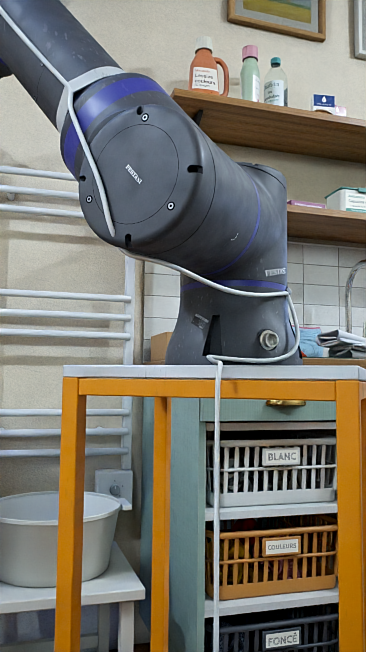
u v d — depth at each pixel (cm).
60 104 68.9
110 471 172.5
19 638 167.3
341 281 210.6
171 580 144.4
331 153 209.0
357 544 58.6
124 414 174.8
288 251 205.1
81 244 184.0
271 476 151.2
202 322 75.3
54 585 122.6
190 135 56.6
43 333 169.5
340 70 219.3
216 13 205.5
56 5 75.0
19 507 146.9
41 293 170.3
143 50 196.0
